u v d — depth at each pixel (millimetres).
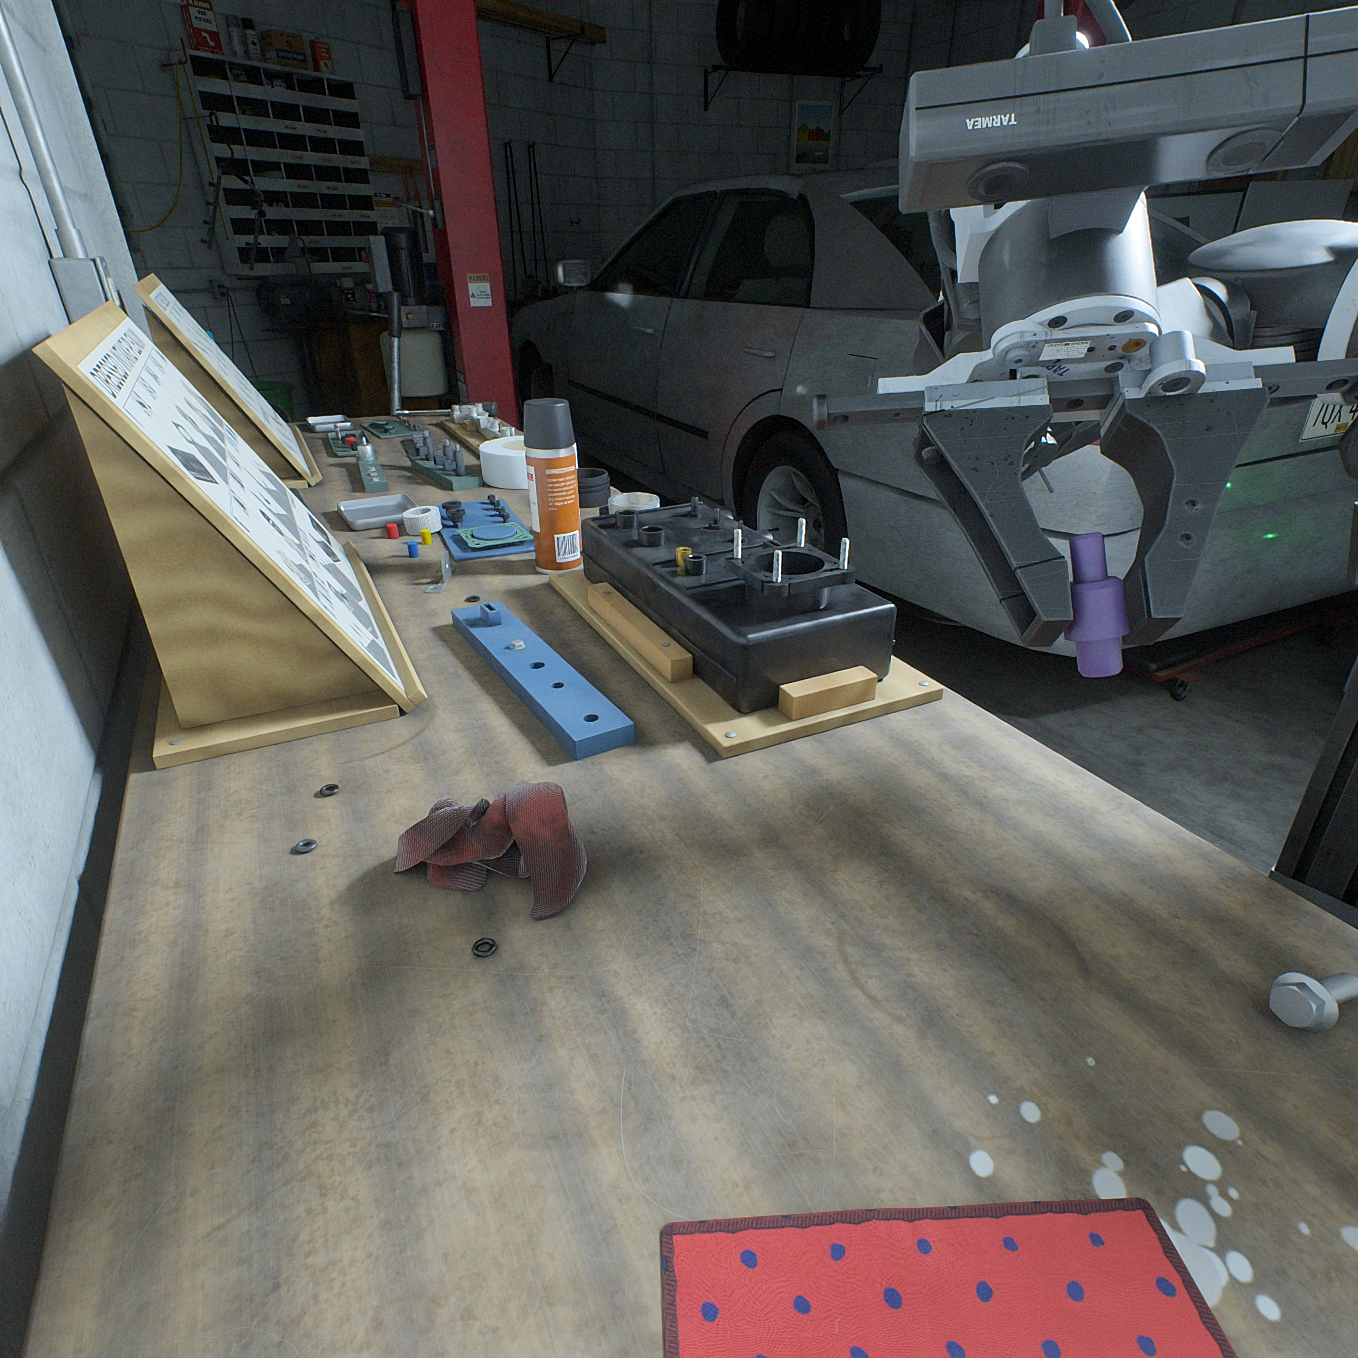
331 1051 413
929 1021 423
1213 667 2709
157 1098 394
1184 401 282
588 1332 307
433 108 3163
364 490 1350
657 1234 336
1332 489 2294
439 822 502
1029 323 284
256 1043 418
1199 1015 427
